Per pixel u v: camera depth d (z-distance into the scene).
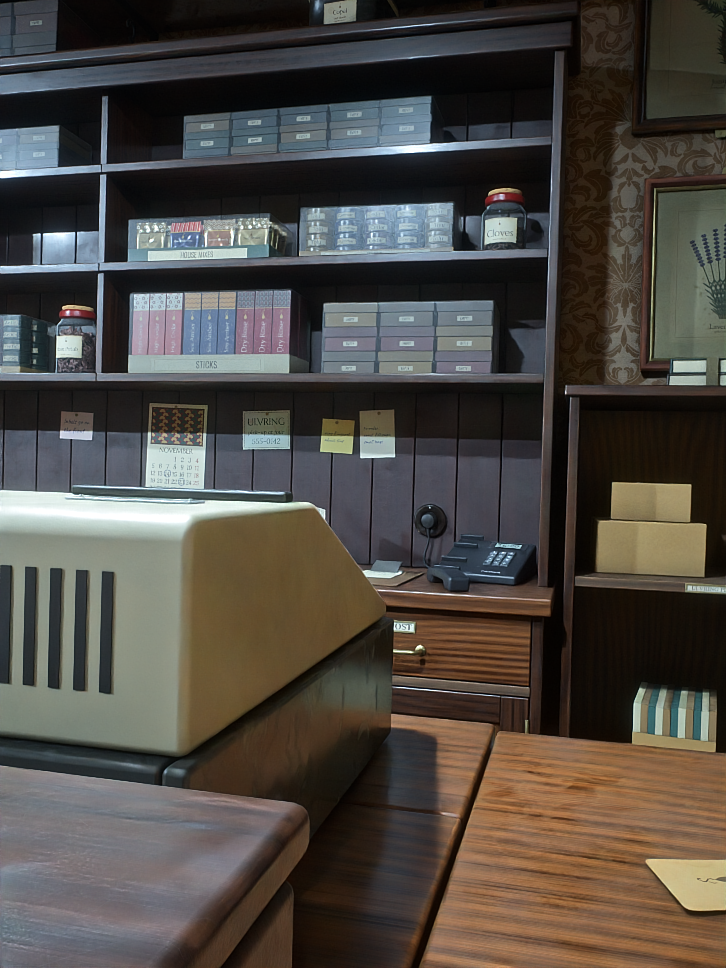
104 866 0.195
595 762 0.675
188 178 2.167
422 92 2.162
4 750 0.363
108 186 2.161
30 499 0.443
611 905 0.450
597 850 0.516
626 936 0.420
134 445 2.388
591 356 2.118
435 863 0.493
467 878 0.476
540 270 2.004
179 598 0.353
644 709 1.807
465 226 2.164
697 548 1.793
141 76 2.086
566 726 1.757
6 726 0.373
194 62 2.053
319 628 0.531
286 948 0.218
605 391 1.723
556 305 1.872
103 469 2.412
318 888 0.459
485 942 0.411
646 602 2.069
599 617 2.095
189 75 2.056
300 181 2.165
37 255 2.456
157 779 0.346
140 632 0.357
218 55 2.038
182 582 0.353
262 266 2.045
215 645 0.379
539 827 0.547
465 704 1.766
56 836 0.210
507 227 1.978
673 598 2.054
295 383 2.049
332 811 0.563
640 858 0.507
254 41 1.996
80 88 2.128
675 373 1.763
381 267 2.020
